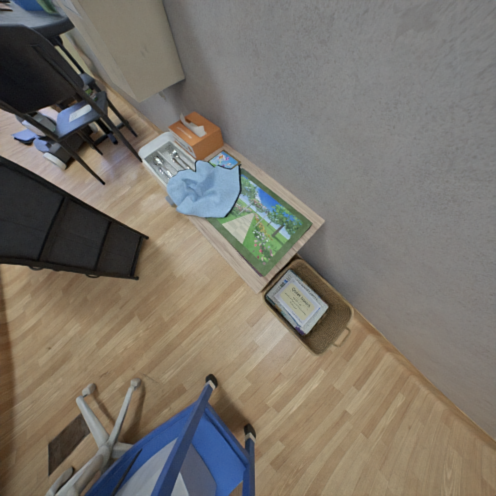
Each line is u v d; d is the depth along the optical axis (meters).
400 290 0.372
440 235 0.213
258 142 0.417
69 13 0.298
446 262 0.228
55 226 0.424
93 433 0.518
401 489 0.513
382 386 0.647
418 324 0.392
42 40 0.465
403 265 0.316
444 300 0.274
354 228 0.367
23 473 0.558
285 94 0.260
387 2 0.109
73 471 0.548
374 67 0.146
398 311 0.436
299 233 0.407
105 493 0.396
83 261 0.549
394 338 0.571
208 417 0.478
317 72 0.196
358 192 0.292
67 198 0.459
